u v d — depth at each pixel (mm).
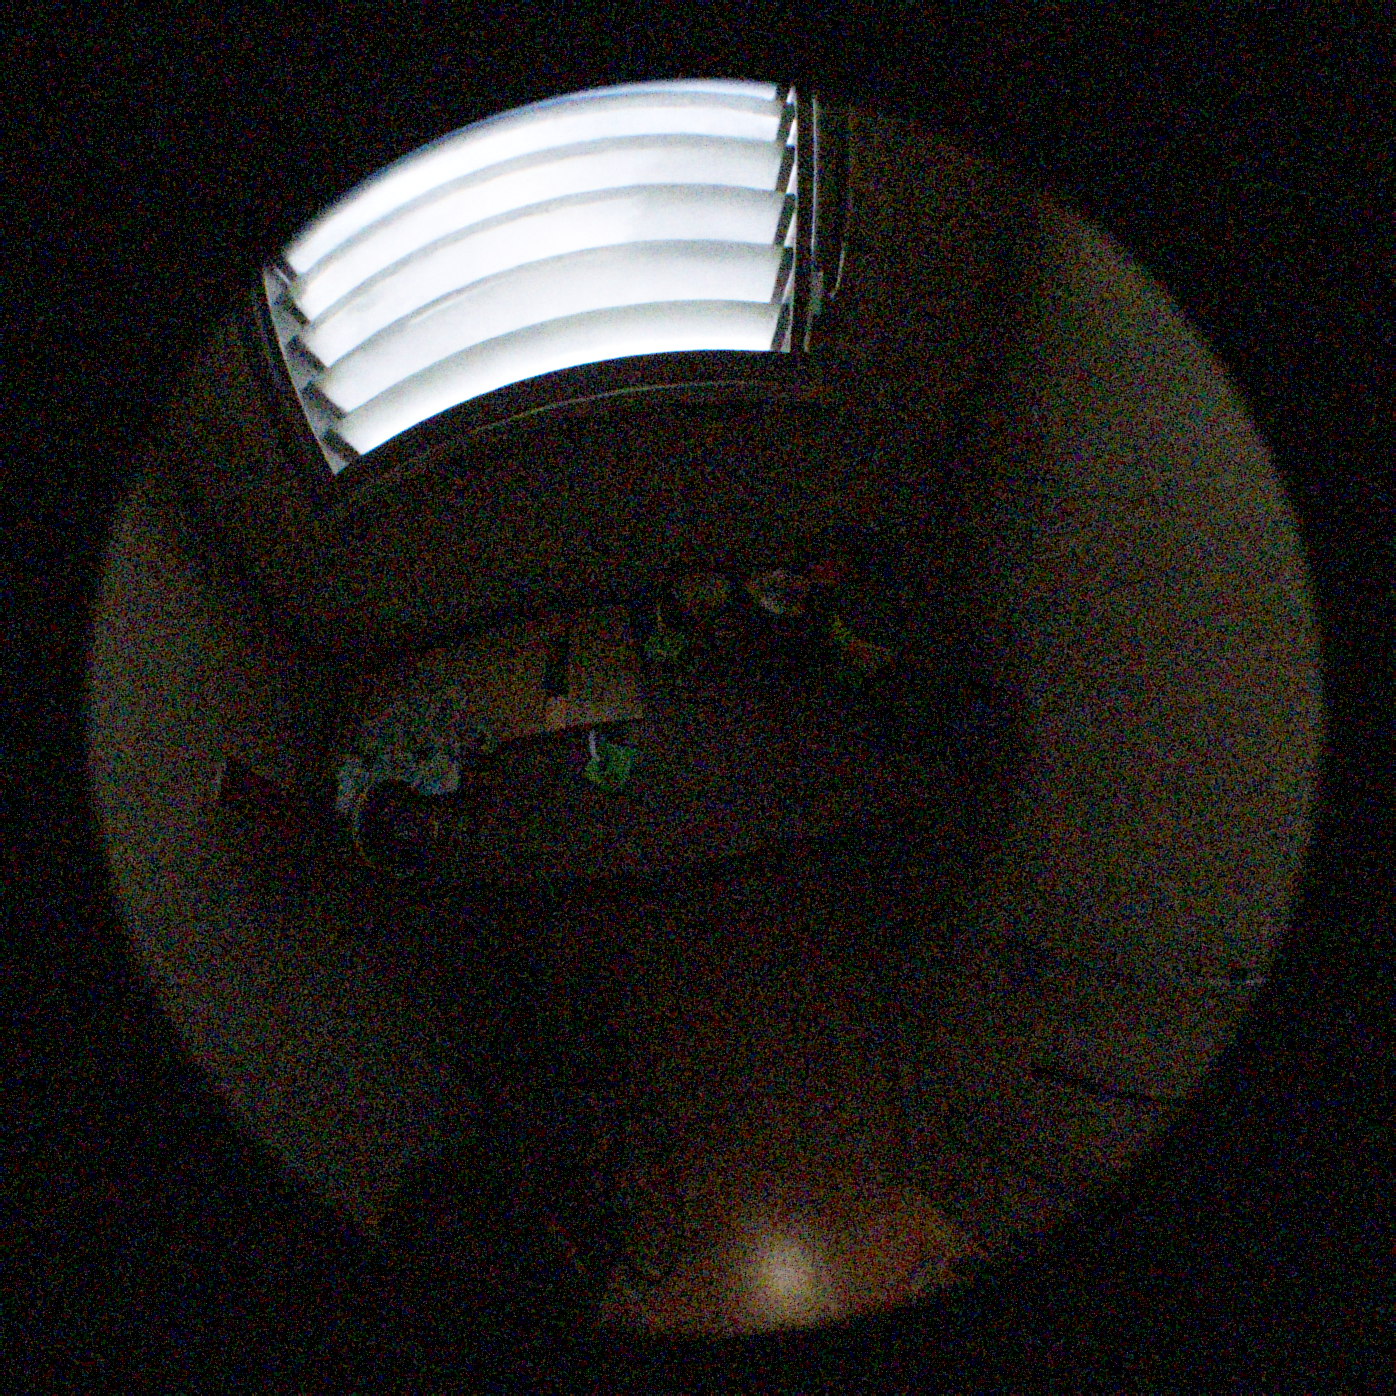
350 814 213
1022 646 360
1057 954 264
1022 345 147
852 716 405
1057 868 303
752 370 275
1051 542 264
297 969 189
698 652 458
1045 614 307
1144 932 128
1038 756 352
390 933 448
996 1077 278
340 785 266
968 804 514
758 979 863
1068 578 256
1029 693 360
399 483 252
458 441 245
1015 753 369
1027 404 200
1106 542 185
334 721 417
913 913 696
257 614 244
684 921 963
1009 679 396
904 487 426
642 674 442
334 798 344
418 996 435
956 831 549
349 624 401
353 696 424
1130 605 176
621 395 261
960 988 478
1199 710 101
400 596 406
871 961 862
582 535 430
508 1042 637
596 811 354
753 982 858
